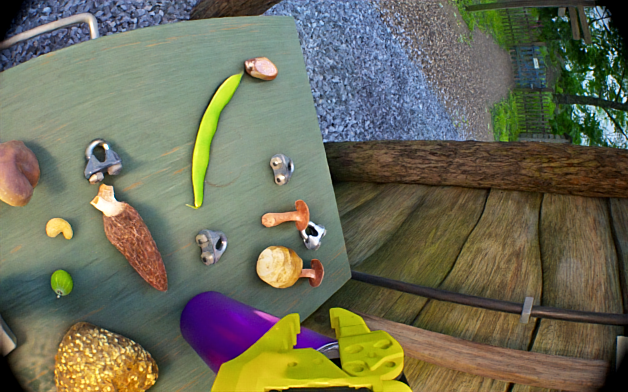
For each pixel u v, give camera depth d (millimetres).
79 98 206
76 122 207
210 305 281
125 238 226
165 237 282
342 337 109
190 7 848
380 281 549
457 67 2808
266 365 91
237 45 324
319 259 449
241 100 337
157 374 249
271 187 378
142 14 736
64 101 195
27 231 176
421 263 632
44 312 183
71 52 190
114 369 201
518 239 598
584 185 620
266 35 352
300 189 413
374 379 65
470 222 738
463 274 546
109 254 238
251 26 334
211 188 318
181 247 295
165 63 265
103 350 201
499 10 6279
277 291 394
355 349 97
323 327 517
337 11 1395
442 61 2465
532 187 749
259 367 92
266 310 381
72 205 211
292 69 388
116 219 221
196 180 297
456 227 732
